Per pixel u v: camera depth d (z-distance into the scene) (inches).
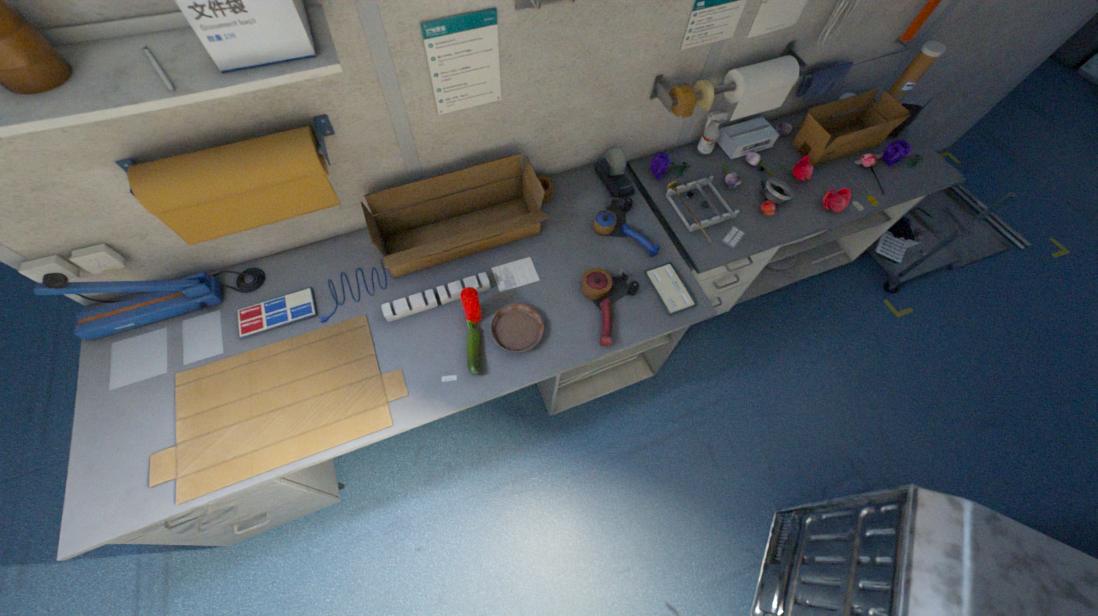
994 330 101.50
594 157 77.36
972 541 47.46
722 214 75.79
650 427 90.25
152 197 47.66
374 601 76.01
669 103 67.24
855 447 88.98
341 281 66.26
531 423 90.32
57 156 47.54
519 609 75.74
